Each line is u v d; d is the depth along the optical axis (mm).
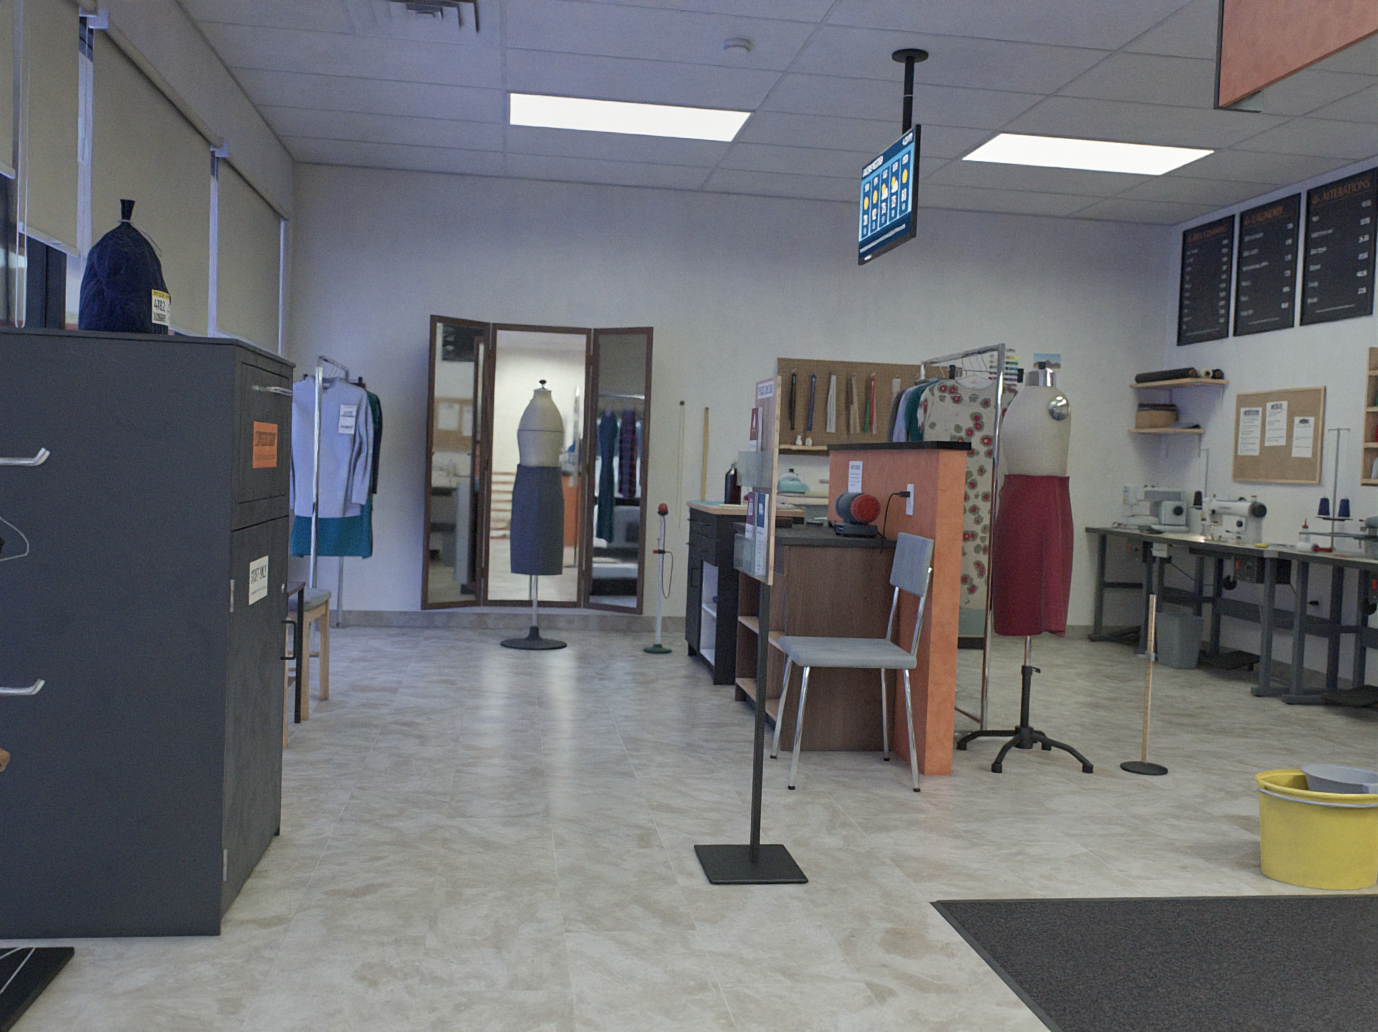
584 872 3252
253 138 6297
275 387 2966
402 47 5252
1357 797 3318
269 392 3093
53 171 3582
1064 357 8236
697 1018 2425
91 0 3735
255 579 2996
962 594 5268
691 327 7863
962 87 5491
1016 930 2960
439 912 2930
